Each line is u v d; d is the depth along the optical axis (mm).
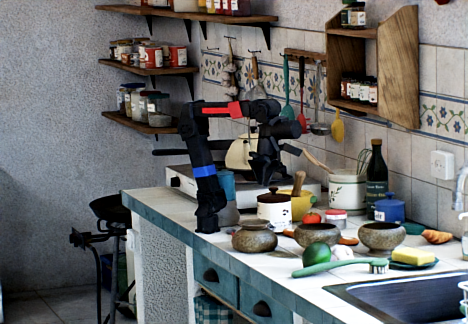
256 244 3598
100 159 6447
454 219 3714
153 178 6553
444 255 3528
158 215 4232
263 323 3516
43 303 6208
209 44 5516
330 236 3510
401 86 3799
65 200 6429
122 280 6168
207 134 3865
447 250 3585
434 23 3718
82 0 6267
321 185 4574
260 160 3668
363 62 4131
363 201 4076
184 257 4672
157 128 5696
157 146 6450
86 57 6326
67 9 6251
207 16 4877
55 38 6260
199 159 3843
